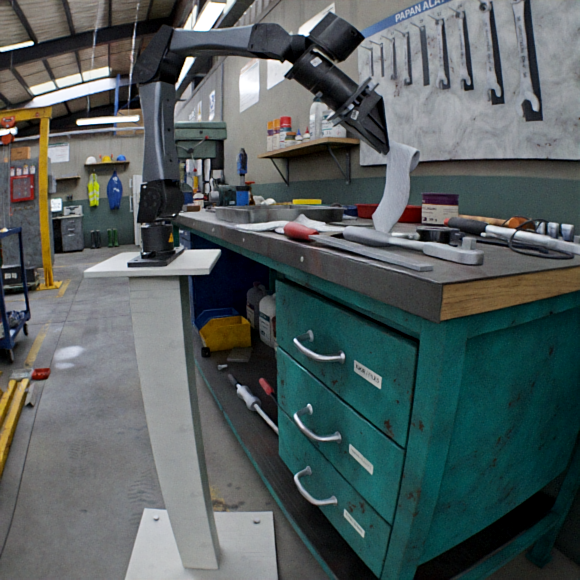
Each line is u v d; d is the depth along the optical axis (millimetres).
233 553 1002
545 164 924
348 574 736
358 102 590
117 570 879
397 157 643
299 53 600
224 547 1024
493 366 546
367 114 639
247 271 2713
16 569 813
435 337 437
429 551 607
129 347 2646
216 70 3861
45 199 4252
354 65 1678
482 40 999
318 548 825
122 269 682
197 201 2550
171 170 736
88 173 7853
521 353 573
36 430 1542
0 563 823
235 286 2700
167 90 704
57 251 7842
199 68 4613
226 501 1255
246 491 1313
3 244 5493
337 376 664
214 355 2019
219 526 1115
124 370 2279
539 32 809
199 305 2625
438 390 439
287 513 966
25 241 5661
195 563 920
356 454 624
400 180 641
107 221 8248
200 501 868
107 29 8253
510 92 961
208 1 2249
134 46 10700
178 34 647
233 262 2662
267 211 997
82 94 12452
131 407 1860
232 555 993
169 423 816
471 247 466
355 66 1672
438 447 464
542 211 960
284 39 583
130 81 13092
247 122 3069
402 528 505
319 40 571
